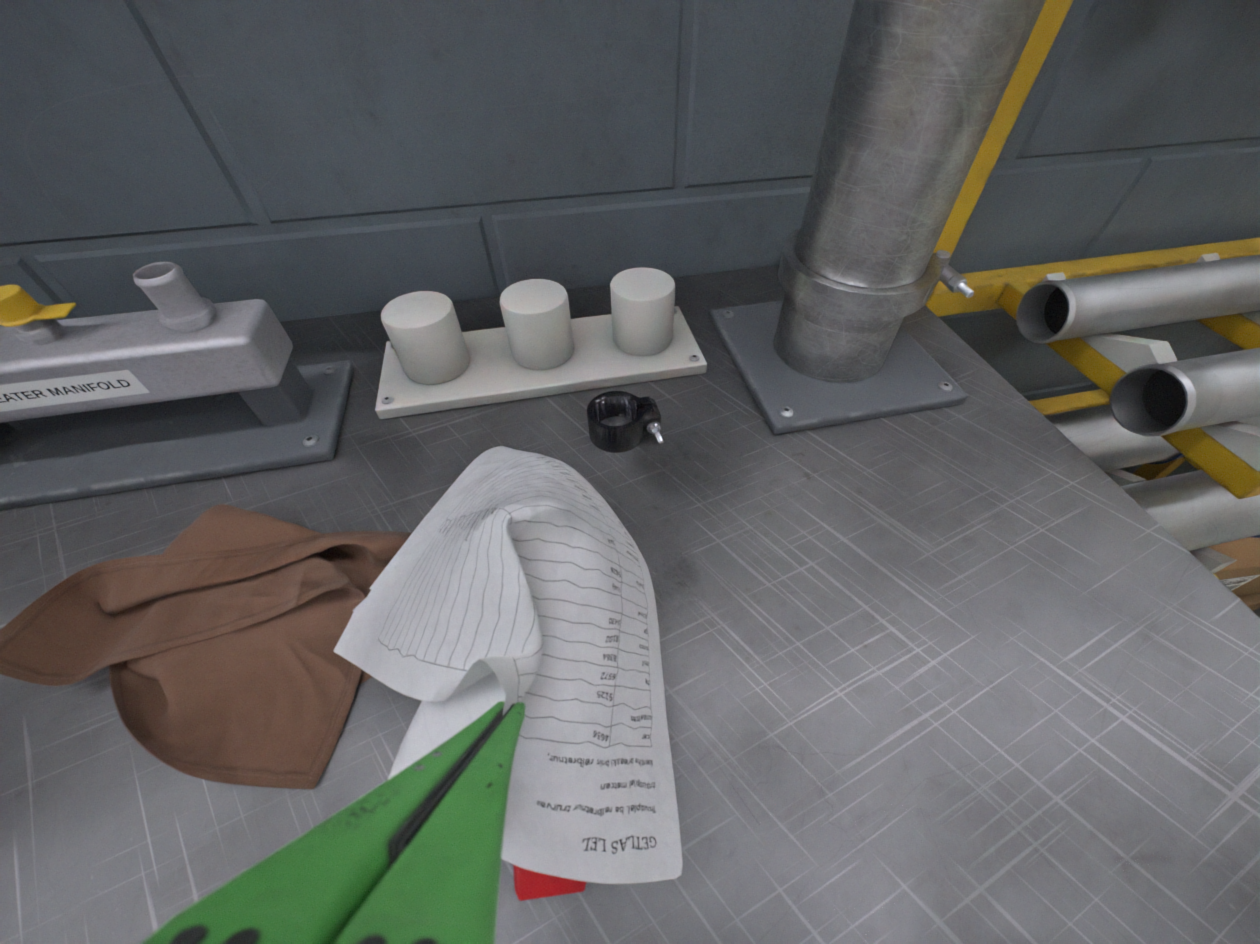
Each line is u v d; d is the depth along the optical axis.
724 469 0.396
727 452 0.407
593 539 0.258
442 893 0.090
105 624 0.304
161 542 0.350
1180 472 1.393
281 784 0.252
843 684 0.291
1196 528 0.643
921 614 0.319
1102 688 0.290
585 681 0.236
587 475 0.391
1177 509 0.642
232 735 0.268
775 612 0.319
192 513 0.366
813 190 0.373
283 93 0.410
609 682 0.245
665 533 0.357
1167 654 0.303
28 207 0.428
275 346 0.380
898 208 0.337
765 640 0.307
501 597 0.219
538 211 0.524
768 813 0.250
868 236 0.354
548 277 0.576
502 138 0.467
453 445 0.411
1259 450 0.447
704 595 0.326
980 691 0.288
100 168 0.420
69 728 0.274
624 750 0.241
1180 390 0.461
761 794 0.256
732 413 0.437
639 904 0.228
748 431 0.423
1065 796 0.256
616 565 0.270
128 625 0.309
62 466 0.381
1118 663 0.299
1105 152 0.619
